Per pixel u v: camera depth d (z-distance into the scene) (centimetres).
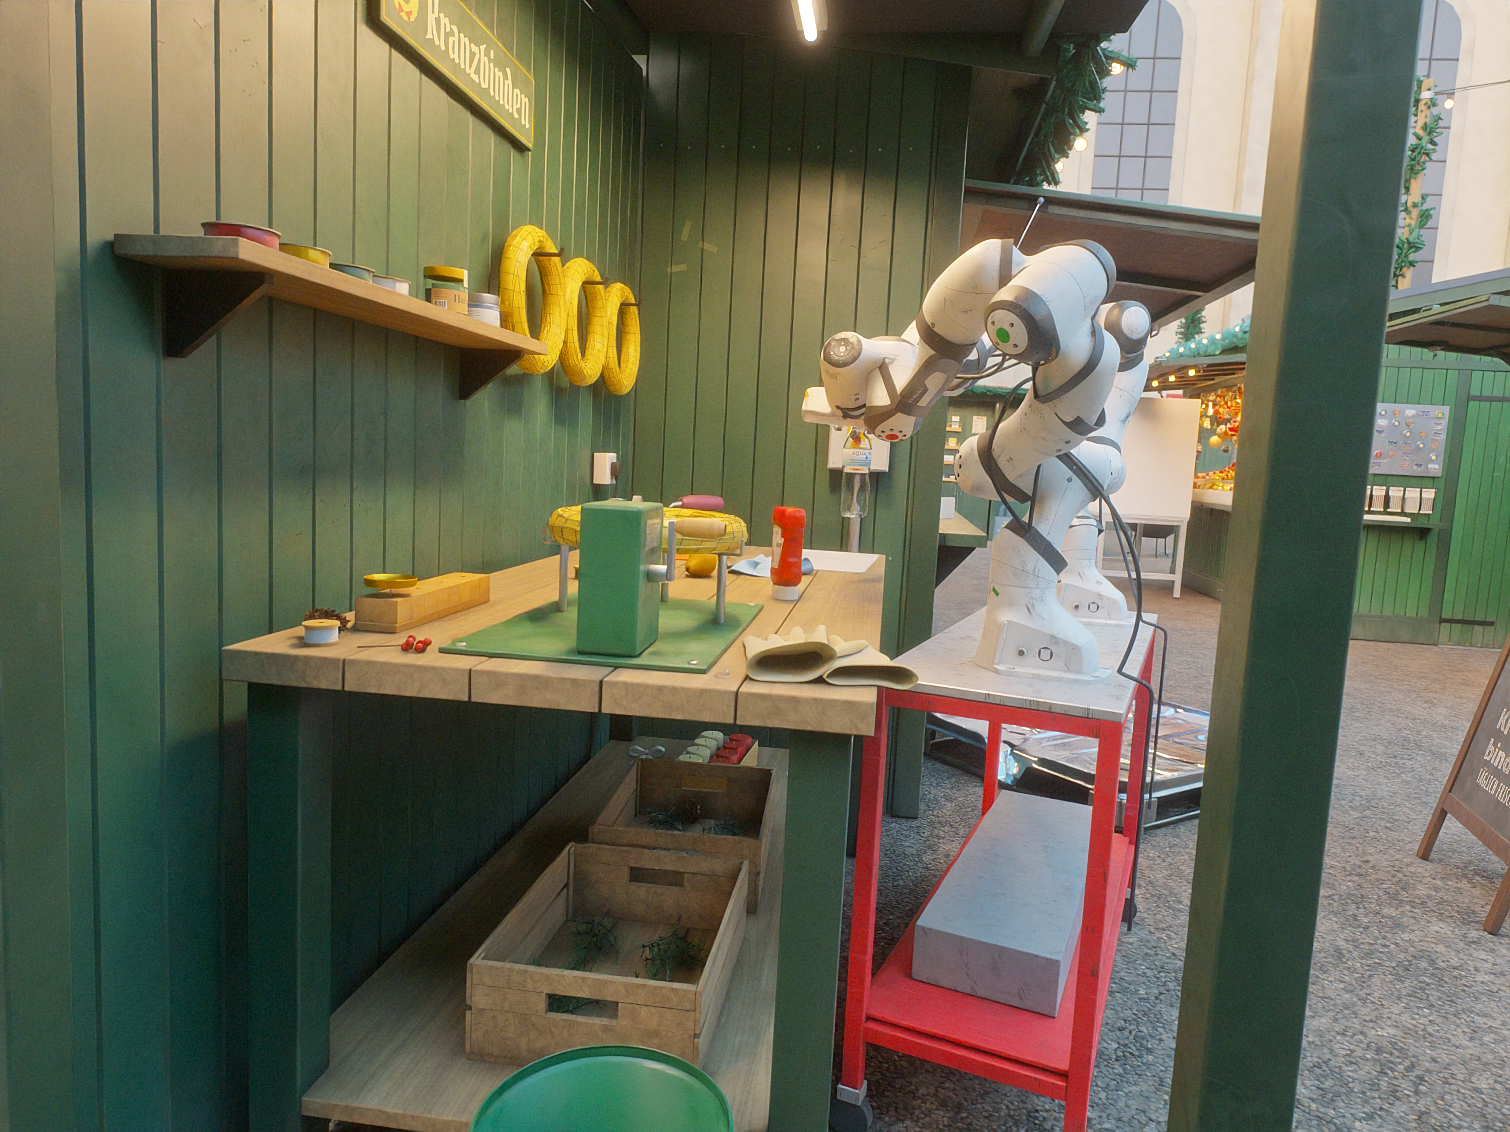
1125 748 351.3
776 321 294.9
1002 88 302.0
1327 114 66.5
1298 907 72.0
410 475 165.8
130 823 108.1
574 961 148.2
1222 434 984.7
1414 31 65.4
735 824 216.3
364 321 147.0
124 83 100.6
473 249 184.4
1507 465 687.8
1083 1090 142.5
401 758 169.2
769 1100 113.8
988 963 162.2
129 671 106.5
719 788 233.9
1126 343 209.1
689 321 298.1
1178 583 892.4
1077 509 158.5
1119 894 210.1
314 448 138.1
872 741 152.0
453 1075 127.6
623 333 275.9
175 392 110.5
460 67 169.6
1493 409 685.4
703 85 290.7
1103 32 261.0
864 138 286.5
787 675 113.8
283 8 124.8
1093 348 134.2
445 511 180.0
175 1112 118.4
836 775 108.7
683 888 168.5
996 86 301.3
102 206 98.9
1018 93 300.1
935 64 282.0
